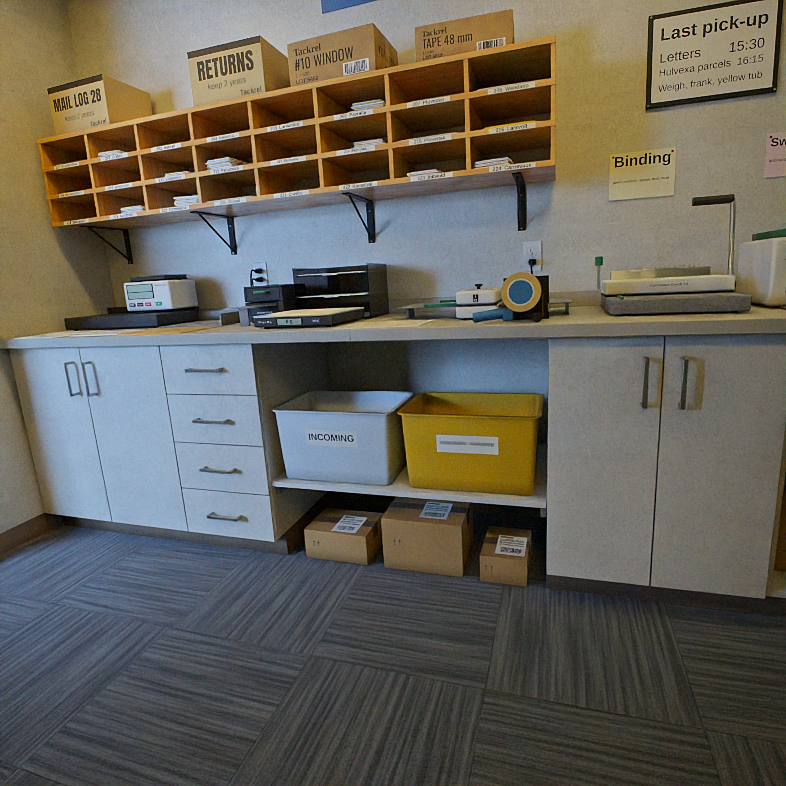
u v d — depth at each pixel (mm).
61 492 2199
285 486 1845
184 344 1764
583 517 1513
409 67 1655
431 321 1664
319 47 1764
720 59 1632
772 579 1463
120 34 2285
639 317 1409
